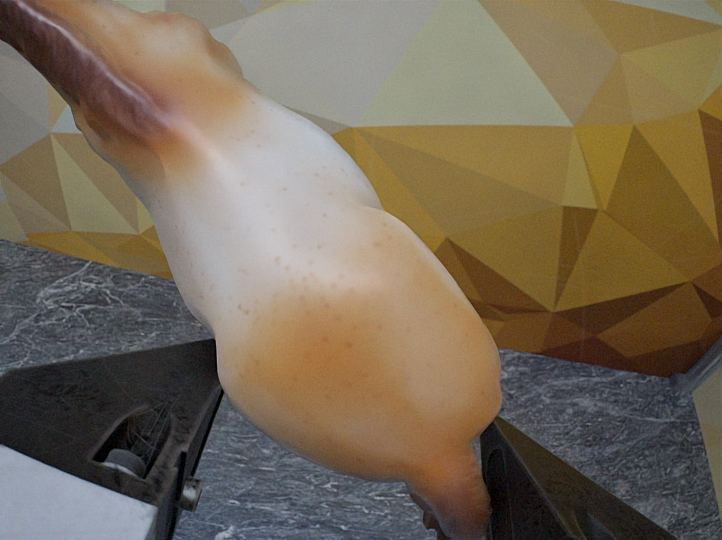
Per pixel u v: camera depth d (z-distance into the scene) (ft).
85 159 1.592
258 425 0.292
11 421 0.175
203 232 0.292
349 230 0.276
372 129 1.368
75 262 1.969
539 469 0.321
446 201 1.505
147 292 1.917
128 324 1.793
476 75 1.204
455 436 0.294
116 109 0.272
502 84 1.208
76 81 0.259
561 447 1.671
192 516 1.341
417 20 1.126
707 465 1.653
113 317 1.804
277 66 1.269
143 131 0.281
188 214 0.295
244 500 1.406
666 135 1.206
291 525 1.373
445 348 0.281
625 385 1.907
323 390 0.267
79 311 1.796
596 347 1.881
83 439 0.188
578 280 1.644
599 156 1.299
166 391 0.257
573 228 1.493
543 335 1.876
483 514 0.325
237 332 0.276
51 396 0.206
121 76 0.268
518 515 0.302
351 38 1.186
